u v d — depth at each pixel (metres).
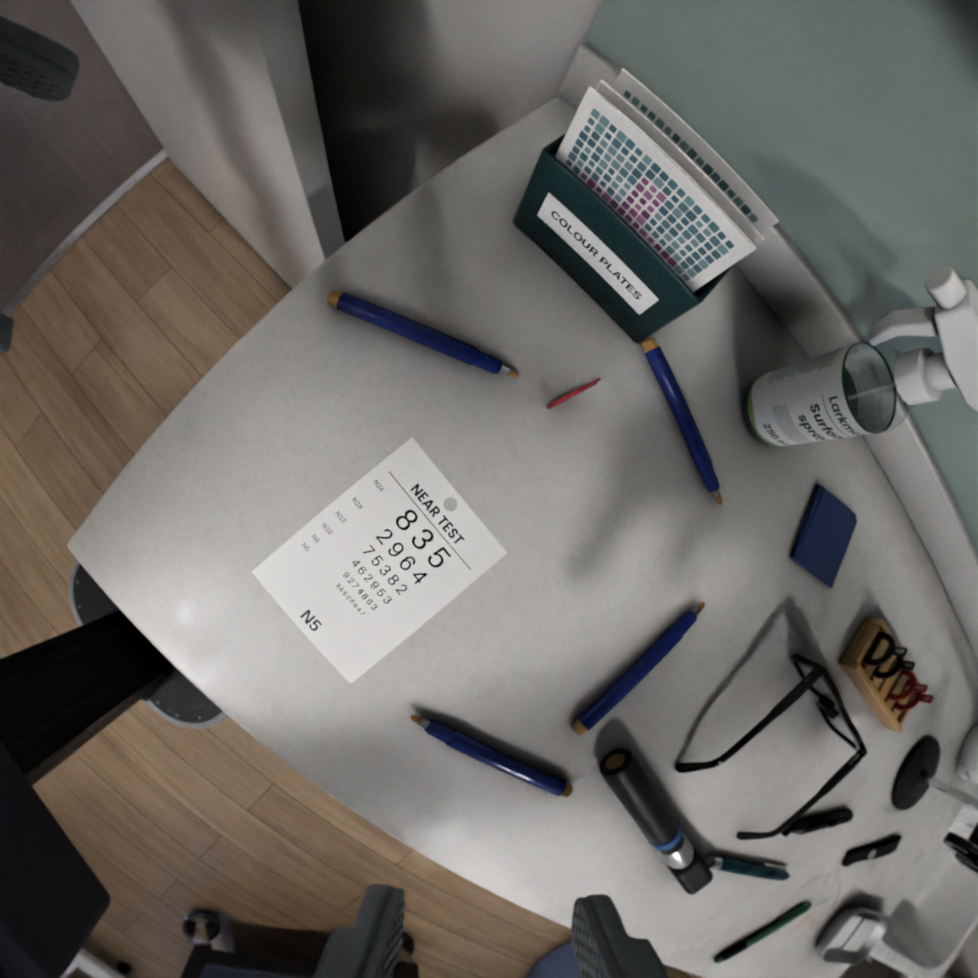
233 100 0.370
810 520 0.359
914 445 0.332
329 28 0.438
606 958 0.077
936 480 0.334
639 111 0.208
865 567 0.379
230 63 0.303
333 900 1.043
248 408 0.282
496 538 0.310
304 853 1.039
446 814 0.295
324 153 0.420
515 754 0.306
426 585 0.298
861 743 0.313
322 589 0.285
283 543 0.283
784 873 0.343
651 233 0.244
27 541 0.928
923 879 0.623
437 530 0.301
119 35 0.443
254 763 1.032
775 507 0.356
